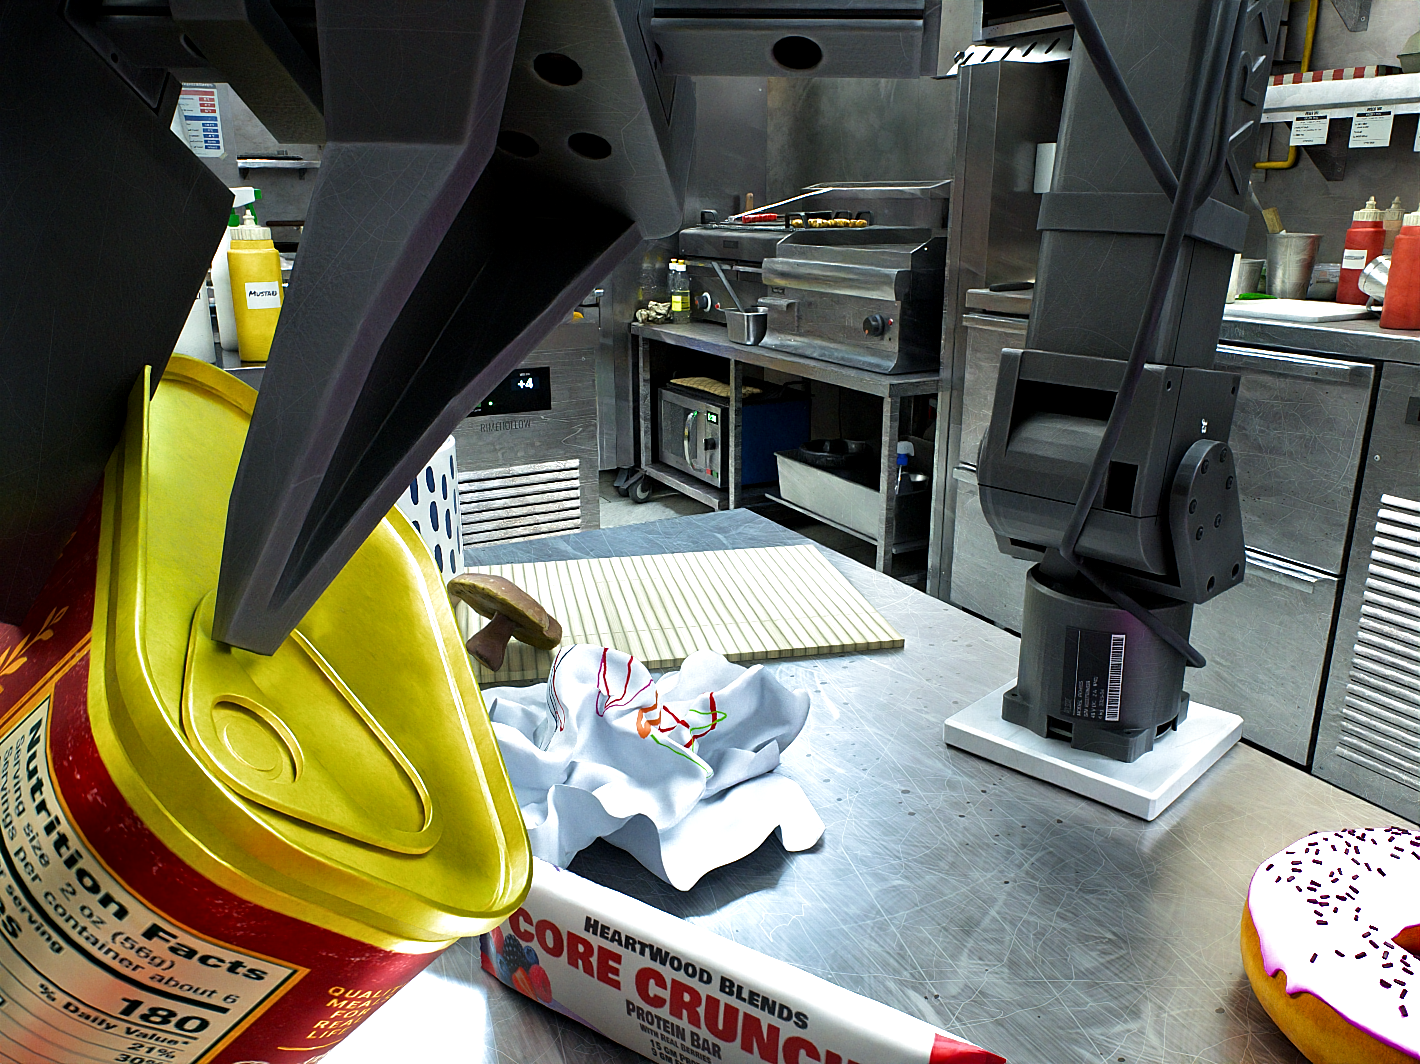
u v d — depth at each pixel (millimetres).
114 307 149
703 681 430
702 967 256
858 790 406
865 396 4173
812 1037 240
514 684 494
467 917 119
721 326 3877
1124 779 391
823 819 387
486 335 150
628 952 267
